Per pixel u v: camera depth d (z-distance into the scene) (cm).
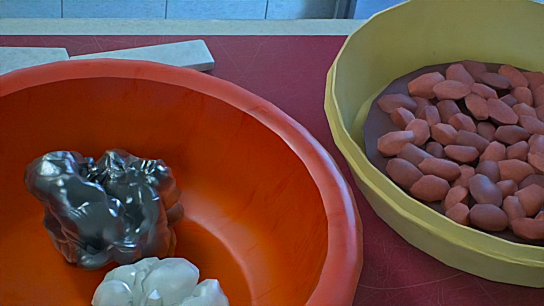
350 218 58.5
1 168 64.9
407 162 70.7
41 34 79.7
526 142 74.5
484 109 75.6
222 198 67.5
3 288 61.9
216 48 80.9
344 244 57.1
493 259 63.9
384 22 78.4
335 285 54.9
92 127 66.8
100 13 213.7
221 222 67.1
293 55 81.5
